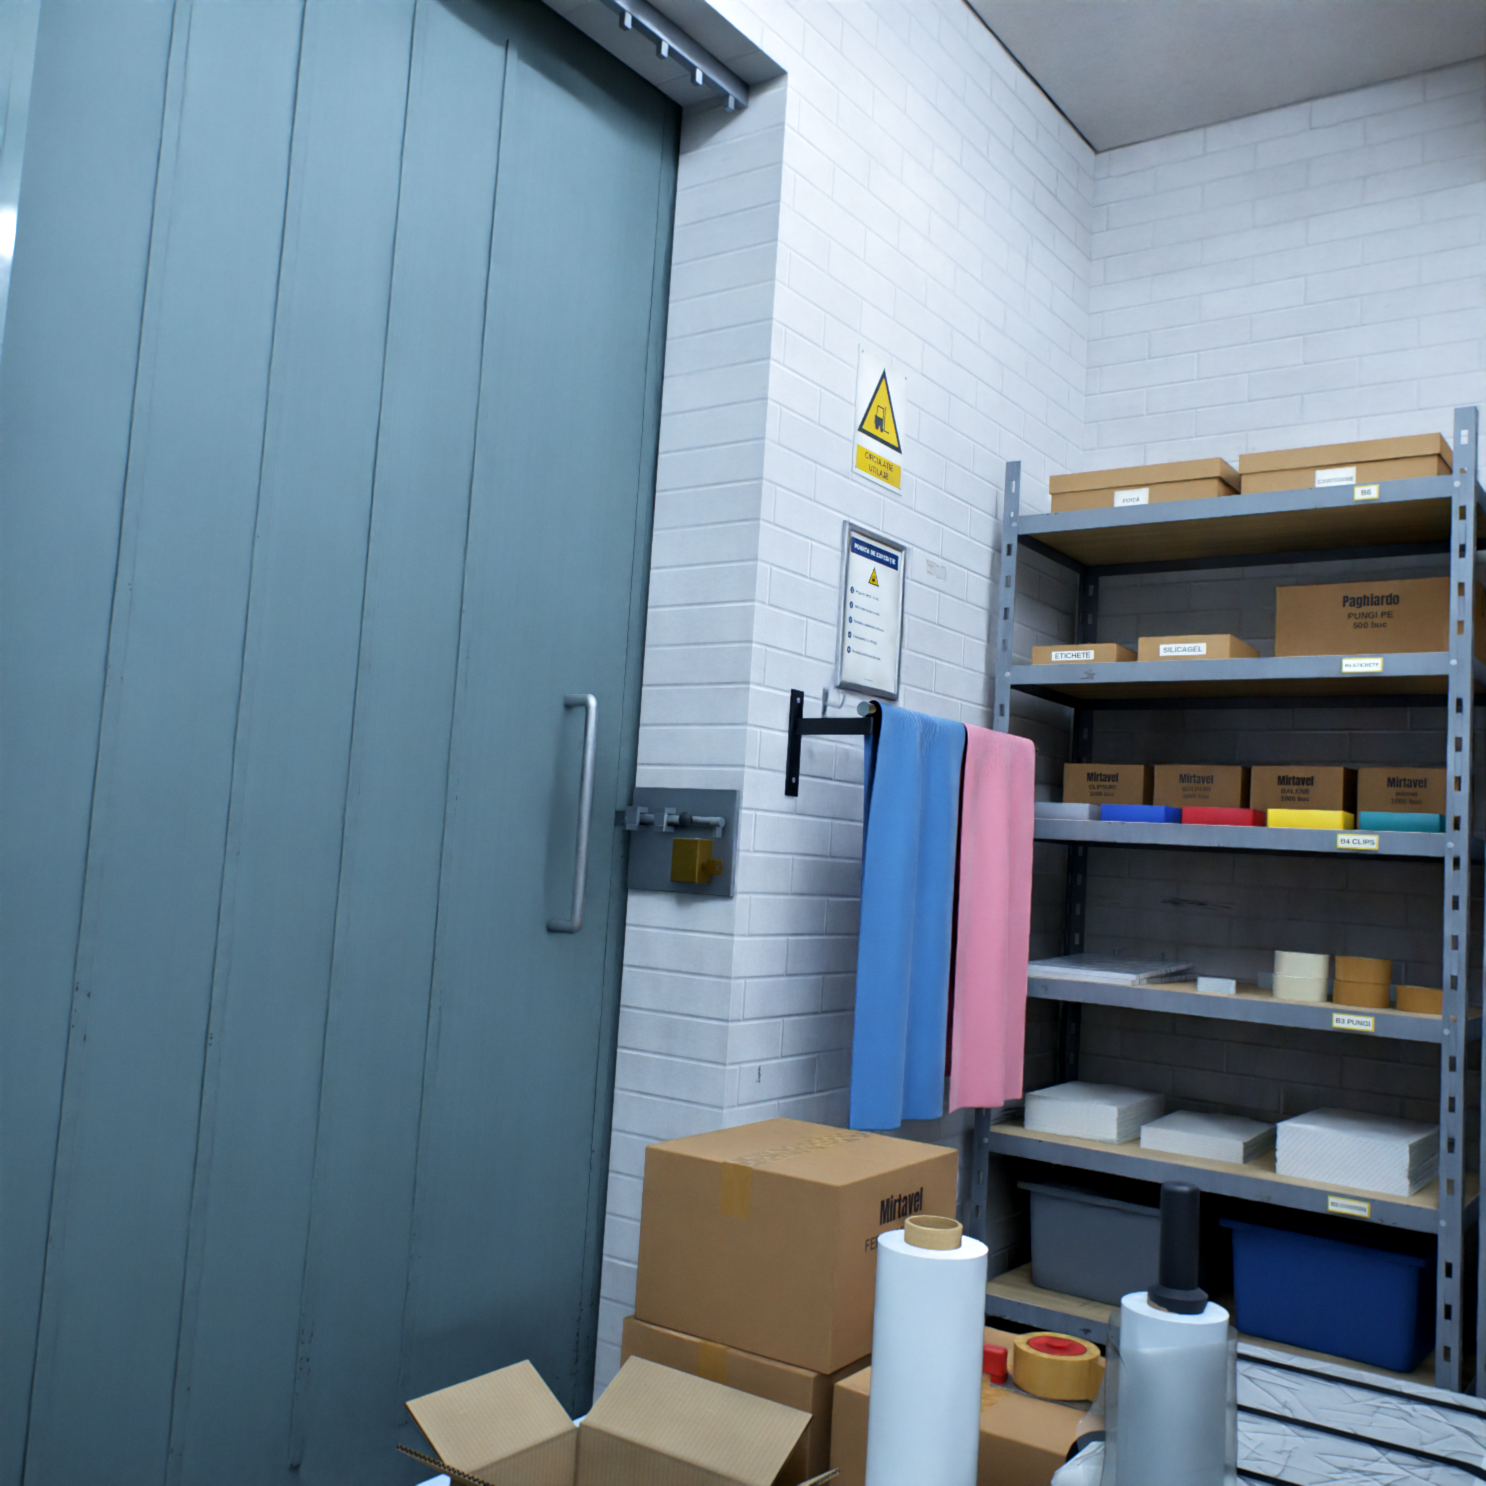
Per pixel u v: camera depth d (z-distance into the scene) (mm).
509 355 2439
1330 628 3123
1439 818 2791
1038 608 3579
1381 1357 2814
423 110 2283
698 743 2616
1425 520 3076
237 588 2005
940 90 3156
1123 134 3768
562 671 2546
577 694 2539
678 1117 2551
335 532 2142
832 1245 1849
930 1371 1376
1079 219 3795
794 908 2680
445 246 2321
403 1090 2249
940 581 3155
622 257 2680
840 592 2806
